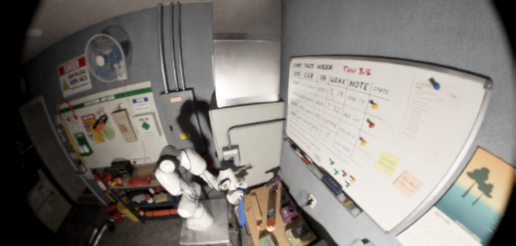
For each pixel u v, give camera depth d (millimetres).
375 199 351
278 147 1158
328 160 608
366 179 399
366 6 288
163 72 983
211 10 975
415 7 153
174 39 957
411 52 213
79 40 441
